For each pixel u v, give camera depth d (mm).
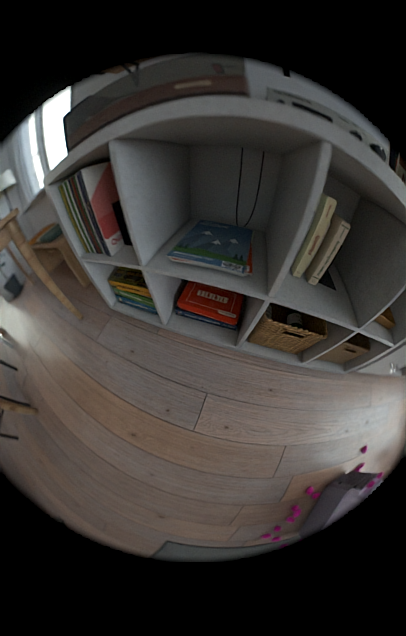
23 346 577
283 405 475
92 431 389
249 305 565
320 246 288
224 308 610
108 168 244
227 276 358
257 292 328
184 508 187
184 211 504
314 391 485
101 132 87
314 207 135
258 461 334
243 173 372
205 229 464
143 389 540
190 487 273
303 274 373
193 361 618
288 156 188
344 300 315
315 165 88
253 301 495
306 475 214
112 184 294
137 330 705
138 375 575
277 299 316
